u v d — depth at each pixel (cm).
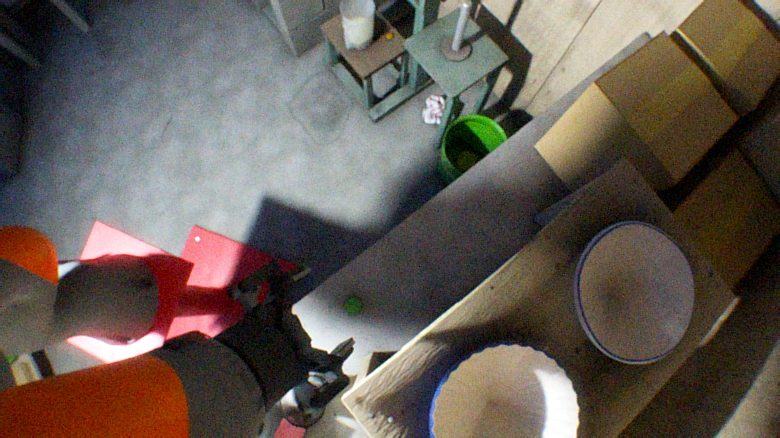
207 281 165.9
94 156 178.9
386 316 80.3
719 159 69.2
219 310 151.7
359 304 79.1
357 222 176.3
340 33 160.7
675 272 47.4
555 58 140.9
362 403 44.6
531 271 49.1
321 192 178.9
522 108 180.4
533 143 90.8
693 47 66.0
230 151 182.1
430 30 141.3
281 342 31.5
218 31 198.2
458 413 44.3
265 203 176.7
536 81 159.2
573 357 46.6
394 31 161.8
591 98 64.8
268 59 194.7
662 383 46.0
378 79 193.9
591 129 69.5
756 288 64.5
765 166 64.7
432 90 193.5
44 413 14.9
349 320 79.8
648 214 51.5
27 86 187.4
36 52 192.9
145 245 98.8
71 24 198.0
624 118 60.7
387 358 78.2
